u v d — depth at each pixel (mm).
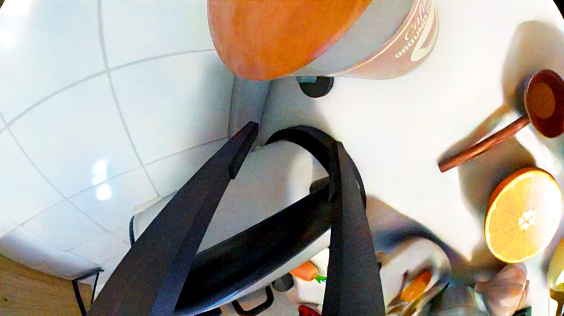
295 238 71
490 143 60
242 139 72
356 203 55
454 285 100
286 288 414
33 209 81
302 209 80
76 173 134
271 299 395
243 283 58
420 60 81
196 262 57
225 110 249
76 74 77
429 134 108
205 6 119
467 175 87
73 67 70
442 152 102
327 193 89
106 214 216
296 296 482
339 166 68
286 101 229
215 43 82
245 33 56
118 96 129
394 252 123
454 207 101
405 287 85
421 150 117
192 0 106
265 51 53
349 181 62
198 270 54
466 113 77
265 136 299
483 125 68
